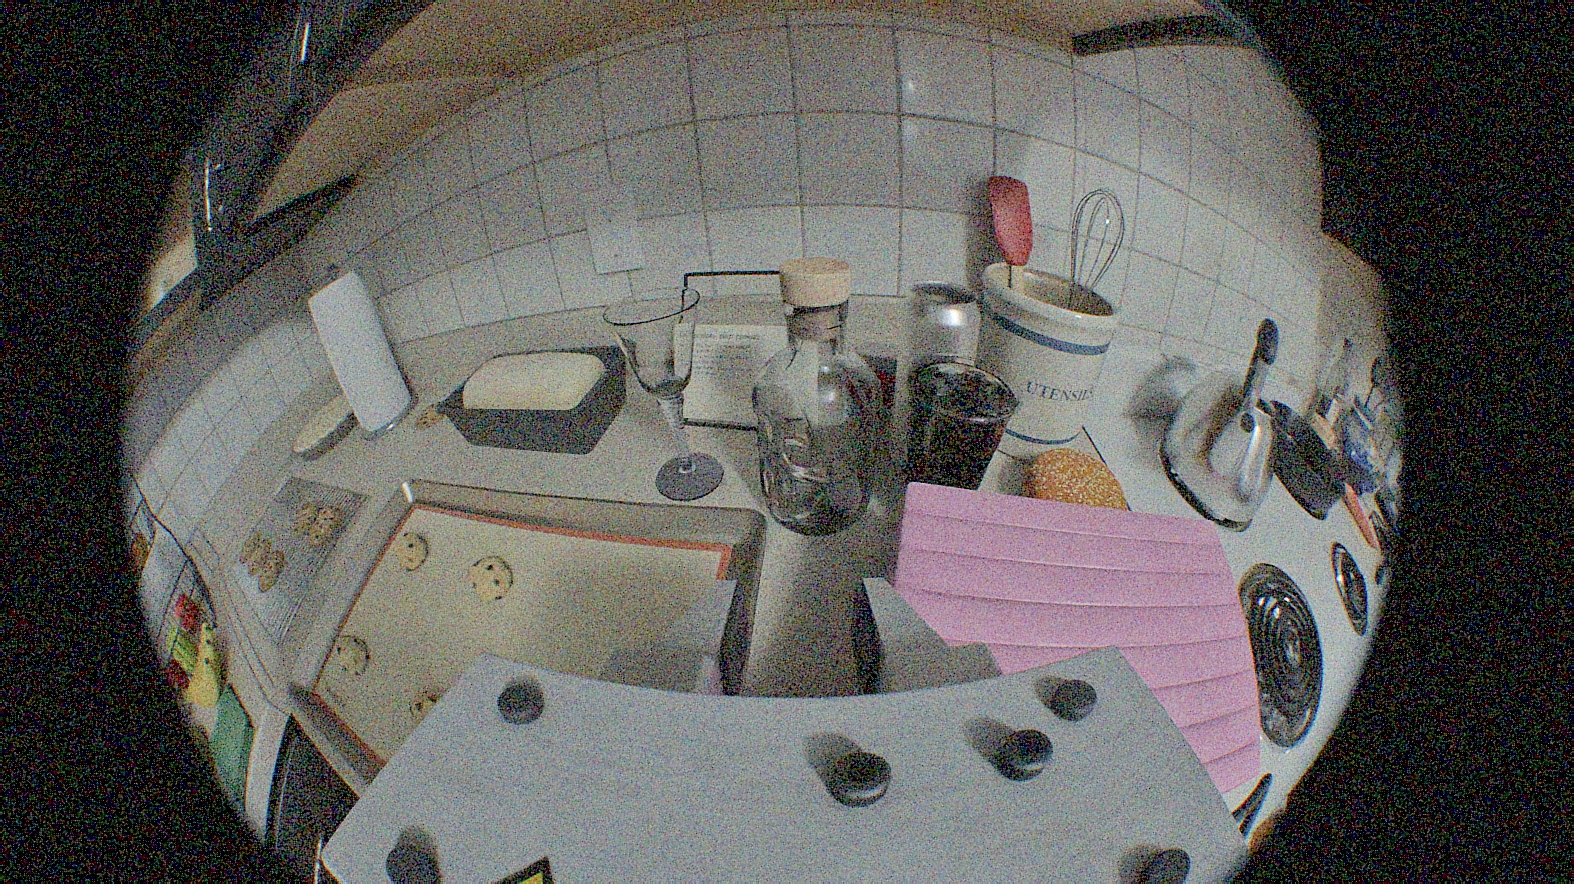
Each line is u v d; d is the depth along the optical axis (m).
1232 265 0.291
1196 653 0.105
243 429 0.373
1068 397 0.321
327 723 0.152
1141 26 0.095
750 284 0.493
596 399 0.433
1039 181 0.346
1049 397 0.328
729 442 0.443
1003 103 0.299
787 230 0.445
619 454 0.441
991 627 0.155
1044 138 0.311
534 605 0.289
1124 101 0.234
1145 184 0.293
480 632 0.265
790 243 0.455
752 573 0.291
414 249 0.485
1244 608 0.187
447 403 0.445
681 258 0.481
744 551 0.331
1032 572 0.172
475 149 0.386
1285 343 0.299
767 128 0.371
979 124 0.325
